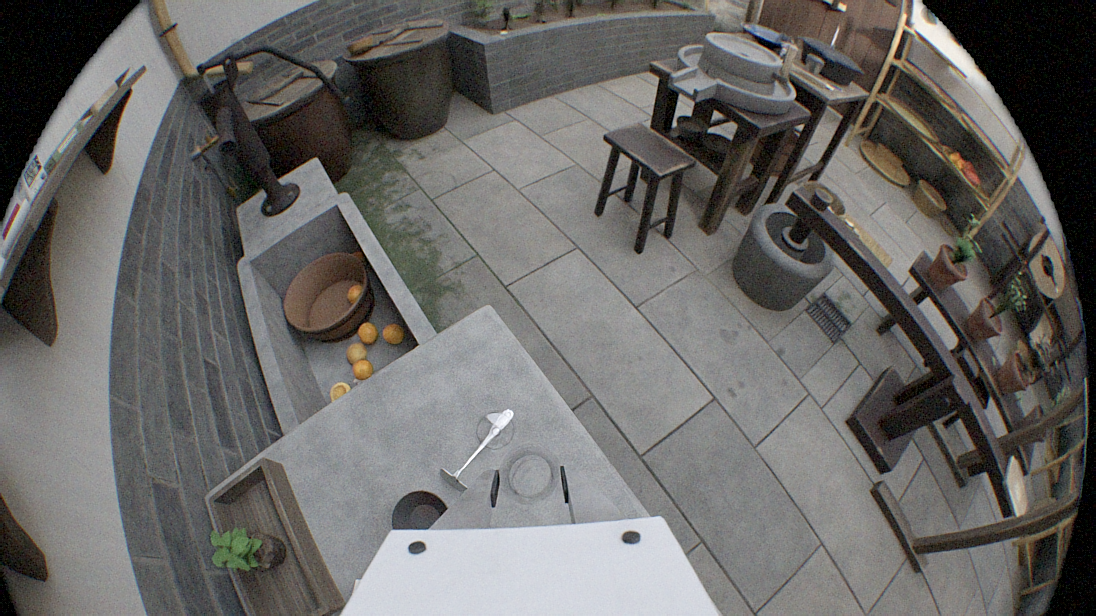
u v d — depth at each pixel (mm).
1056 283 670
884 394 1214
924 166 1670
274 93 1313
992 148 882
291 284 1192
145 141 630
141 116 600
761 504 1178
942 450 1162
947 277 933
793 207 1129
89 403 309
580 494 186
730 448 1252
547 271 1530
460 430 499
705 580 1106
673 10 1912
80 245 334
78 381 295
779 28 1925
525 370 525
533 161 1789
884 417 1137
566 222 1623
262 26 1090
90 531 234
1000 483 698
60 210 263
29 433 177
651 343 1400
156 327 545
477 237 1612
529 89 1924
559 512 459
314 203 1160
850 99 1016
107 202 429
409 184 1774
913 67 1101
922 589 983
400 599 98
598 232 1597
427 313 1484
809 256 1322
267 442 812
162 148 752
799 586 1068
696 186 1702
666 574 101
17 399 162
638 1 1989
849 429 1246
